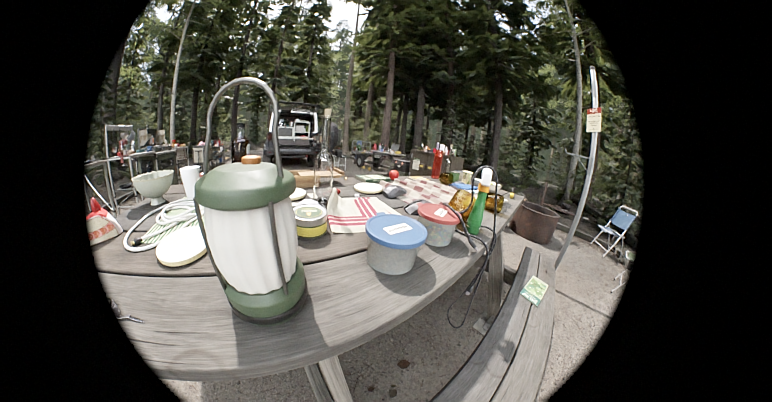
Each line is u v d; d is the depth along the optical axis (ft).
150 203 0.855
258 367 0.258
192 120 18.537
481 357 0.785
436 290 0.693
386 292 0.679
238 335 0.331
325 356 0.393
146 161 3.765
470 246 1.075
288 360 0.314
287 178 0.437
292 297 0.455
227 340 0.294
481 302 2.707
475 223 1.226
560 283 2.397
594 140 1.534
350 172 17.360
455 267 0.851
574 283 2.113
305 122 15.180
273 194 0.366
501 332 0.972
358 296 0.645
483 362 0.730
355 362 1.663
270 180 0.377
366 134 40.523
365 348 1.927
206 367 0.171
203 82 15.726
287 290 0.435
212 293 0.444
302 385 1.165
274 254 0.394
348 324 0.496
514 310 1.186
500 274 2.146
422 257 0.961
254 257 0.347
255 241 0.350
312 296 0.607
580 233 4.588
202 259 0.595
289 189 0.427
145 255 0.388
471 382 0.587
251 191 0.320
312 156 16.824
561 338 0.995
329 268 0.808
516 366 0.554
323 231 1.099
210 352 0.223
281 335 0.393
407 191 2.384
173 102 11.125
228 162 17.347
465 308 2.635
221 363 0.210
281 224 0.419
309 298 0.593
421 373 1.441
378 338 2.130
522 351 0.666
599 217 4.924
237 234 0.325
